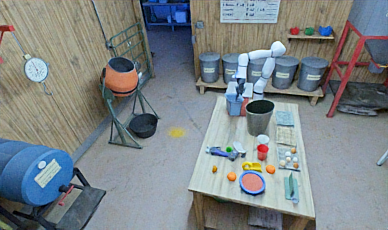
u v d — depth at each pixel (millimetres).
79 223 1938
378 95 3161
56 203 2459
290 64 3263
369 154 2688
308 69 3247
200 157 1794
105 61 3276
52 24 2371
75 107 2819
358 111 3255
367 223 2054
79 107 2885
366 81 3491
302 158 1711
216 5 3404
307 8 3085
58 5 2414
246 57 1721
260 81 2057
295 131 1923
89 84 3012
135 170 2750
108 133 3357
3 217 2114
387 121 3130
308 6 3067
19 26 2049
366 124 3111
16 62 2061
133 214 2290
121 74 2538
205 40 3822
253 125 1842
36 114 2315
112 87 2599
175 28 7548
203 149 1862
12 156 1676
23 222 2309
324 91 3703
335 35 3201
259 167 1668
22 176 1560
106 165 2850
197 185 1585
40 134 2387
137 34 4049
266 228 1887
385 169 2504
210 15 3526
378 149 2740
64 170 1881
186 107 3757
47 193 1742
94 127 3213
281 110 2211
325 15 3077
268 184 1550
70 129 2783
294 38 3387
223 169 1681
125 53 3588
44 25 2284
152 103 3930
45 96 2391
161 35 7036
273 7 3180
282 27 3336
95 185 2614
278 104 2295
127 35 3617
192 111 3653
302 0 3042
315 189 2368
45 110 2411
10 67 2015
